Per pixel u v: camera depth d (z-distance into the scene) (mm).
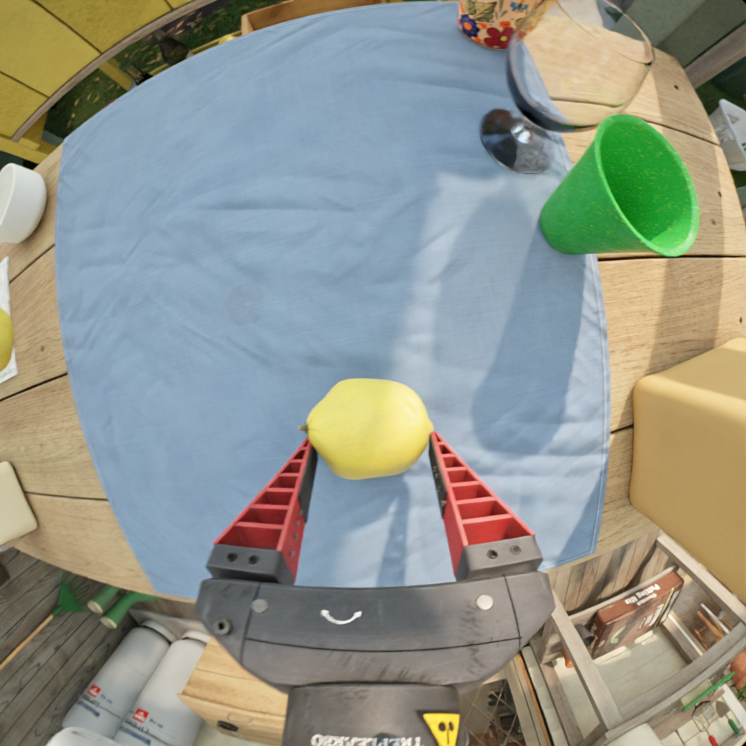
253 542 133
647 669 726
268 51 191
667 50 143
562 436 232
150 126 206
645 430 206
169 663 1040
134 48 867
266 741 802
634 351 218
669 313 209
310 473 177
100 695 676
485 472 240
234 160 211
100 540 286
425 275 219
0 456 289
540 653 1100
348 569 261
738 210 177
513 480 240
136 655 1056
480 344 225
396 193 211
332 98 199
